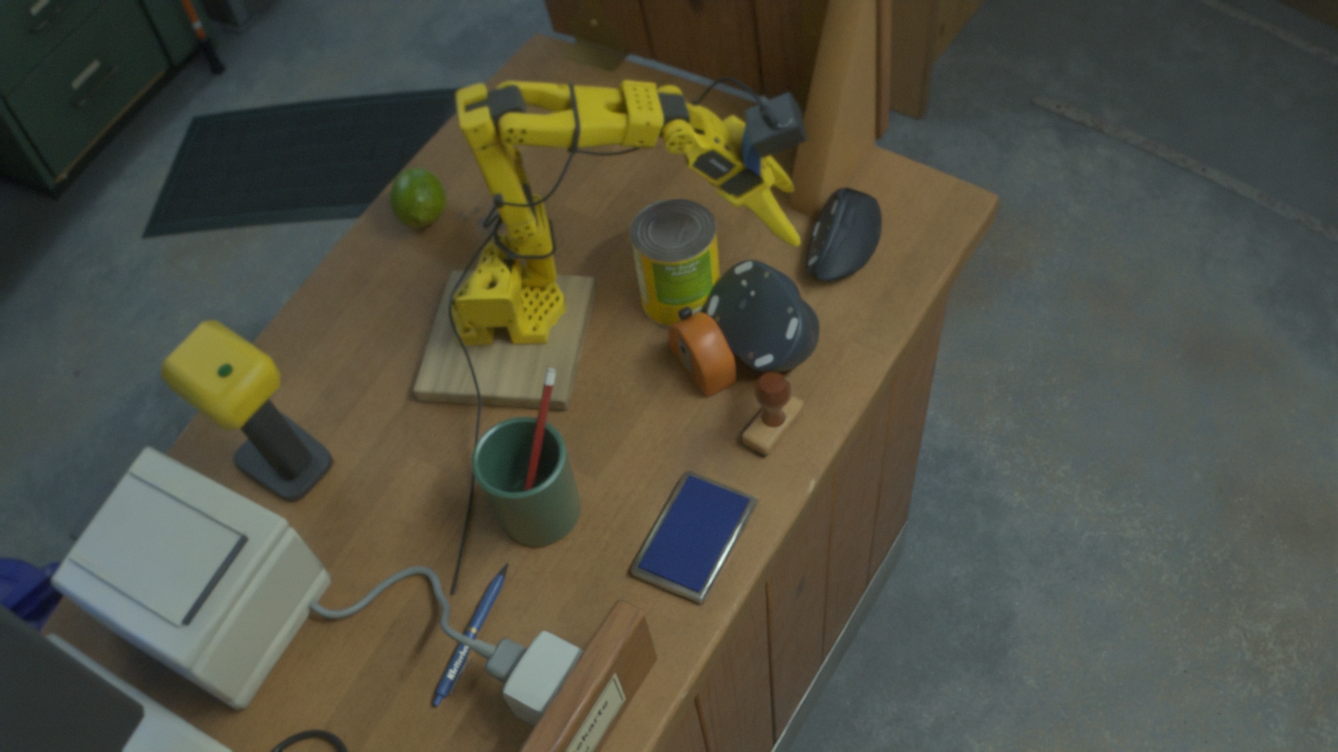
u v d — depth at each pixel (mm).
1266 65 2466
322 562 1030
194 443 1070
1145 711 1988
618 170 1161
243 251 2299
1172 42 2479
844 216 1081
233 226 2317
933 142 2360
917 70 2245
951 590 2053
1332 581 2060
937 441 2139
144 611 887
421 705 990
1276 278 2263
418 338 1100
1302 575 2063
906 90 2313
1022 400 2166
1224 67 2457
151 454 930
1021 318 2222
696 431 1065
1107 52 2460
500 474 1009
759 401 1003
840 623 1778
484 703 990
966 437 2142
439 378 1064
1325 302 2247
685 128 906
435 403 1077
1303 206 2326
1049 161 2347
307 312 1113
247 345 919
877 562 1819
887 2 977
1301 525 2093
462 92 860
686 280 1030
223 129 2412
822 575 1471
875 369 1084
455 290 1032
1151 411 2161
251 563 898
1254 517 2097
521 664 913
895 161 1162
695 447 1060
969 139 2364
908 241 1130
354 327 1106
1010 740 1974
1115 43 2471
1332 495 2112
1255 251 2283
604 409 1073
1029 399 2167
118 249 2318
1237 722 1982
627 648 910
